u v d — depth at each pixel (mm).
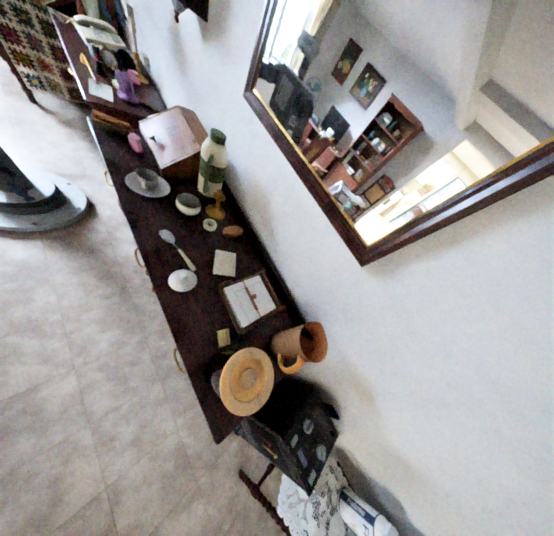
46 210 1009
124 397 867
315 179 433
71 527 645
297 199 519
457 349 331
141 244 502
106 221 1207
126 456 786
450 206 268
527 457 302
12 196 904
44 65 1210
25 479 642
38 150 1190
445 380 363
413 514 544
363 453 642
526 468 307
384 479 598
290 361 580
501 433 319
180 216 619
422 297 350
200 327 481
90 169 1320
